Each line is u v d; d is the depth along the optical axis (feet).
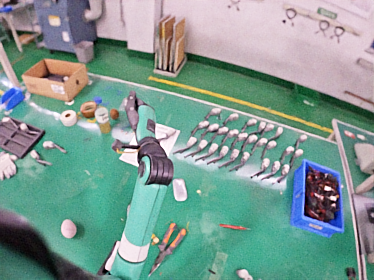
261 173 3.412
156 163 1.511
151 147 1.639
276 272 2.355
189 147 3.583
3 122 3.524
